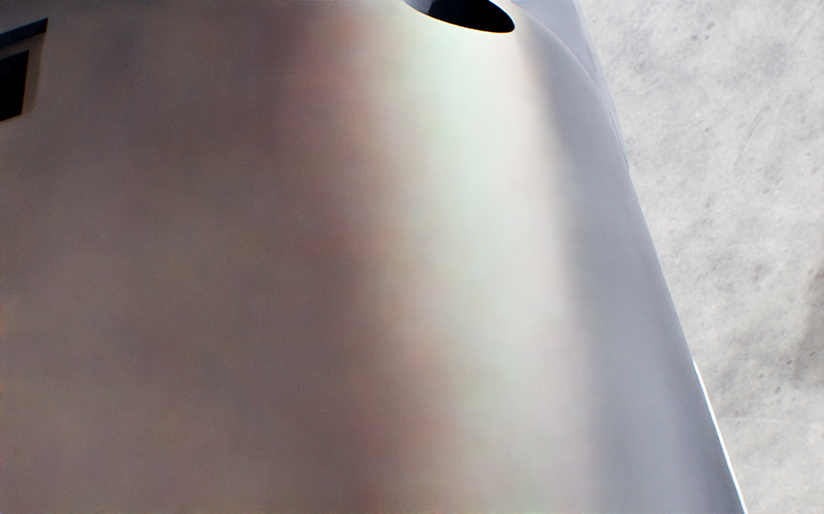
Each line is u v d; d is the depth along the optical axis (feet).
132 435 0.299
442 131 0.361
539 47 0.408
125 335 0.320
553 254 0.339
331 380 0.300
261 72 0.376
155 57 0.391
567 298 0.329
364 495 0.279
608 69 5.582
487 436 0.292
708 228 6.177
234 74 0.377
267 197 0.342
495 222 0.340
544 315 0.322
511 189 0.351
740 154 6.058
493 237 0.336
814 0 5.840
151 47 0.394
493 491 0.282
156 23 0.402
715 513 0.305
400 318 0.313
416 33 0.390
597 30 5.478
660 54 5.650
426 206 0.340
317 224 0.334
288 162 0.350
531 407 0.300
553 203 0.354
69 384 0.312
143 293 0.328
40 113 0.383
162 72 0.385
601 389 0.311
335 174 0.346
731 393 6.712
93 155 0.365
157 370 0.311
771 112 6.021
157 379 0.309
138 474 0.292
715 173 6.050
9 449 0.302
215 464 0.289
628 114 5.722
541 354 0.312
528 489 0.284
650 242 0.383
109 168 0.361
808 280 6.574
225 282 0.324
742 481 7.032
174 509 0.284
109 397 0.308
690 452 0.314
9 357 0.321
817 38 5.938
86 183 0.358
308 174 0.346
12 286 0.337
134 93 0.381
